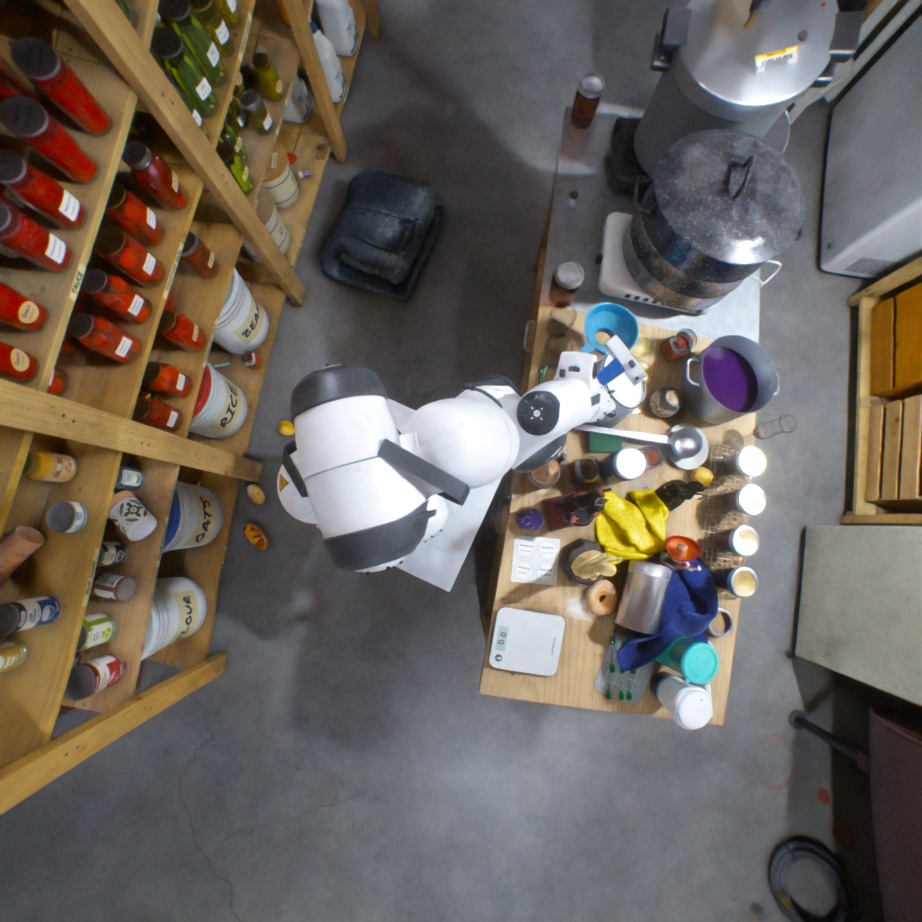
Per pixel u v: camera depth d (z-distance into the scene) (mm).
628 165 1182
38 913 1778
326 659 1903
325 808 1816
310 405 425
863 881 1769
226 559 1962
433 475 448
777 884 1730
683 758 1832
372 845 1794
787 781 1815
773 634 1899
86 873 1790
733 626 1083
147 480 1426
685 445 1131
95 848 1801
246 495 1999
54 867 1796
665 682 1000
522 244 2153
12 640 1082
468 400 506
